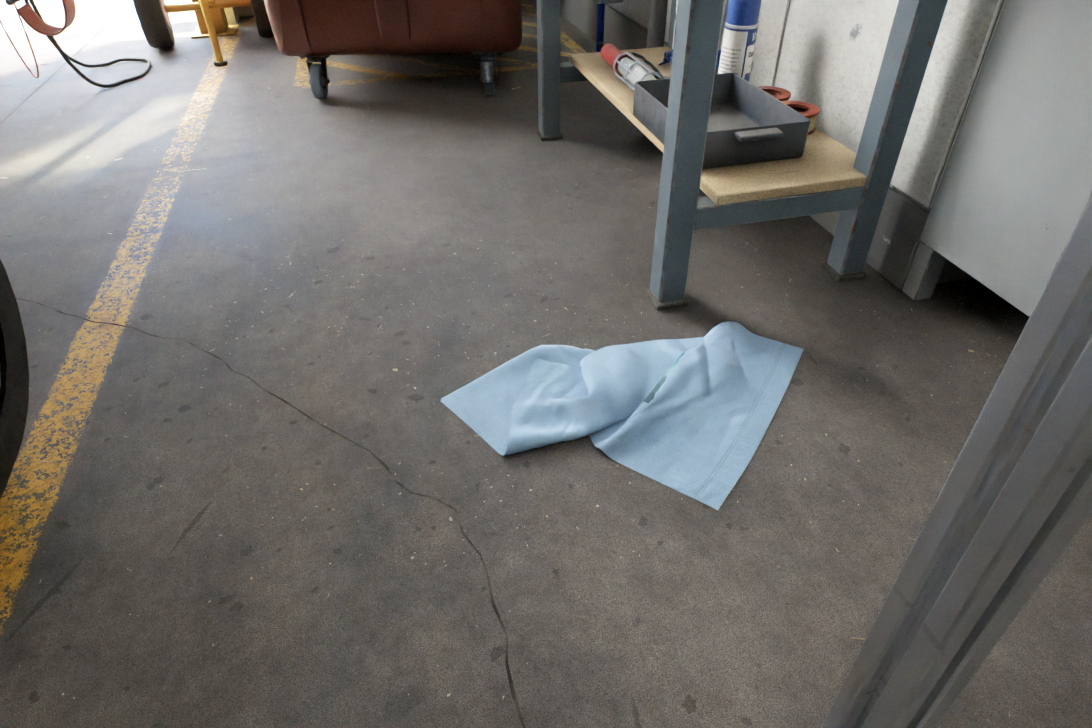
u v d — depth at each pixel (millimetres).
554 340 1135
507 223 1466
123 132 1927
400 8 1941
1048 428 216
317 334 1156
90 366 1093
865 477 893
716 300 1223
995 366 1069
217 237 1431
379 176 1668
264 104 2106
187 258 1363
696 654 706
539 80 1775
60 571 794
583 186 1610
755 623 733
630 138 1848
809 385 1038
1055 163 920
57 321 1195
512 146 1812
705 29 932
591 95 2139
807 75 1408
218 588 774
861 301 1216
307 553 809
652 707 665
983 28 994
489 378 1050
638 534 825
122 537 830
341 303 1229
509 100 2110
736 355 1075
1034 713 656
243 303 1233
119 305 1231
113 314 1208
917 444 938
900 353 1097
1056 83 901
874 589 763
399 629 732
